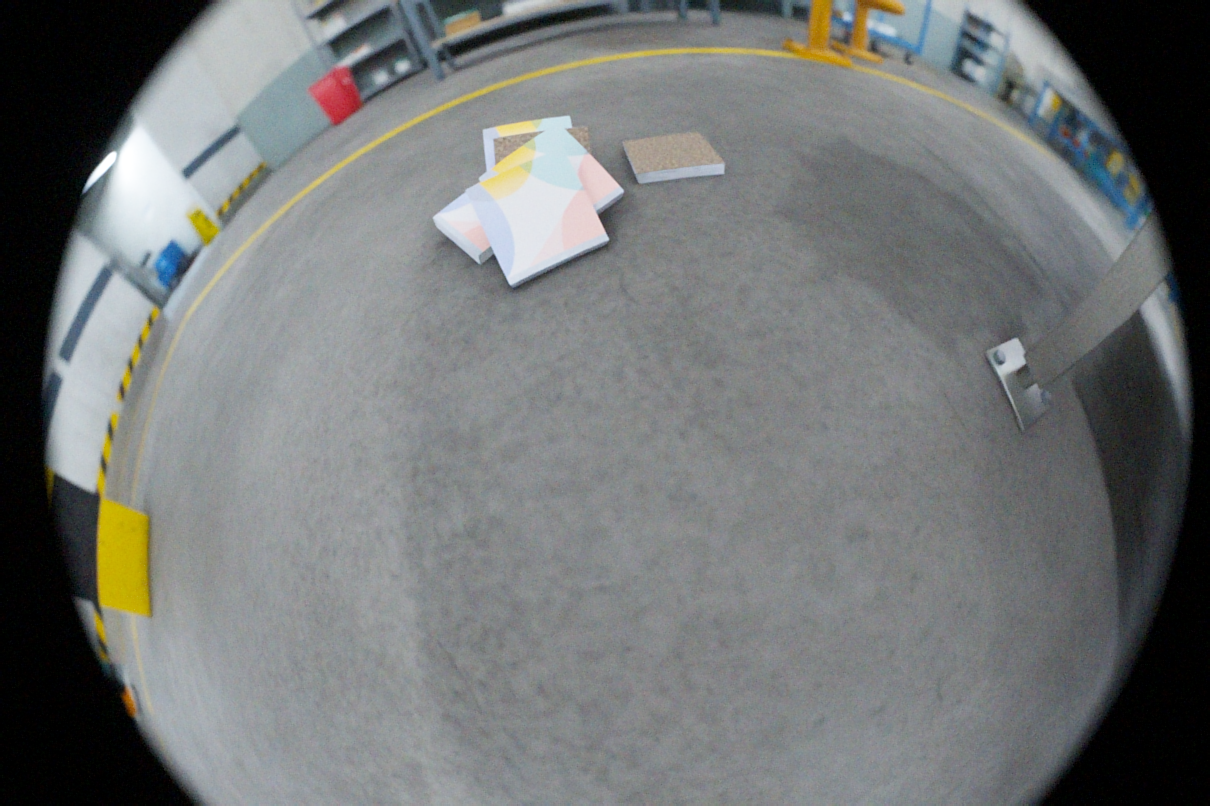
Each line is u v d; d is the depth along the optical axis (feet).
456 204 1.087
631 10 6.519
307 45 3.682
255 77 3.288
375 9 3.536
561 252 0.963
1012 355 0.660
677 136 1.209
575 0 2.965
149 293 6.008
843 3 5.190
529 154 0.905
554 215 0.927
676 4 6.503
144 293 5.566
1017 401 0.604
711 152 1.120
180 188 4.130
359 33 4.477
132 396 2.411
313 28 3.225
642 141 1.220
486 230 0.896
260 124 5.090
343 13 3.404
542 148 0.908
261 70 3.235
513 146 0.931
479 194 0.862
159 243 4.892
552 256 0.961
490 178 0.855
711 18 3.460
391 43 5.434
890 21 5.155
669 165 1.105
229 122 3.854
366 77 6.187
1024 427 0.570
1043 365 0.492
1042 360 0.493
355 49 4.964
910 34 5.345
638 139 1.233
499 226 0.902
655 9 6.699
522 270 0.953
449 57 4.124
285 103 5.122
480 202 0.869
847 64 2.167
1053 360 0.447
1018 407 0.597
